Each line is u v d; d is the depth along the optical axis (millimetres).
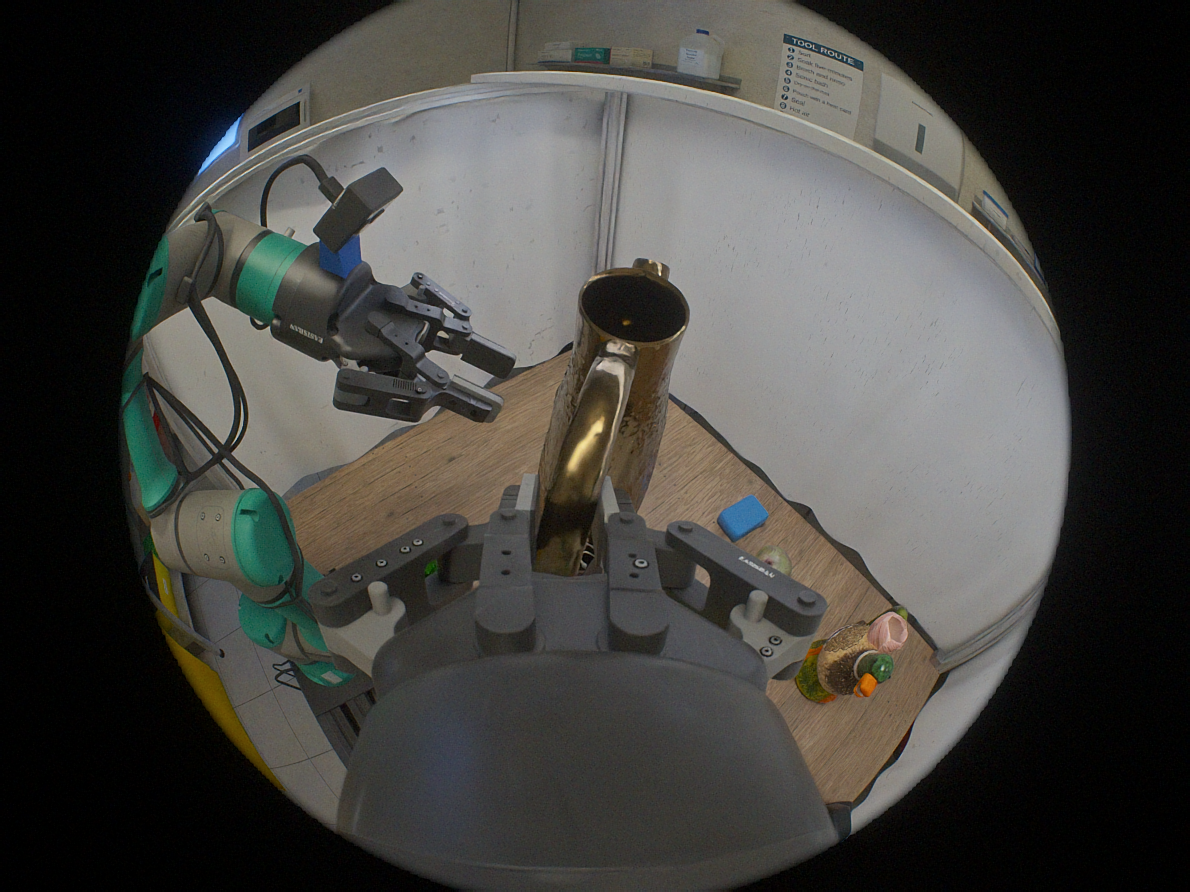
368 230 543
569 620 89
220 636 1018
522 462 844
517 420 912
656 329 258
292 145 337
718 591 113
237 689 896
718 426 918
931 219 355
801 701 559
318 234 187
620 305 251
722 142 556
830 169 443
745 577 105
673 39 1060
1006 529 409
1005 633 368
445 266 691
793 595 96
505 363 305
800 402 710
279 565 243
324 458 770
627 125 670
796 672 94
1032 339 287
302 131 329
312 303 211
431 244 646
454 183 594
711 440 911
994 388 383
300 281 205
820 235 519
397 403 247
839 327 577
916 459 544
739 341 758
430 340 288
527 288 857
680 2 880
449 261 689
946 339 426
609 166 713
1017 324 305
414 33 1198
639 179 738
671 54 1122
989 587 453
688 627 87
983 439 426
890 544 656
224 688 863
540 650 77
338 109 1319
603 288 231
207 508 211
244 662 991
